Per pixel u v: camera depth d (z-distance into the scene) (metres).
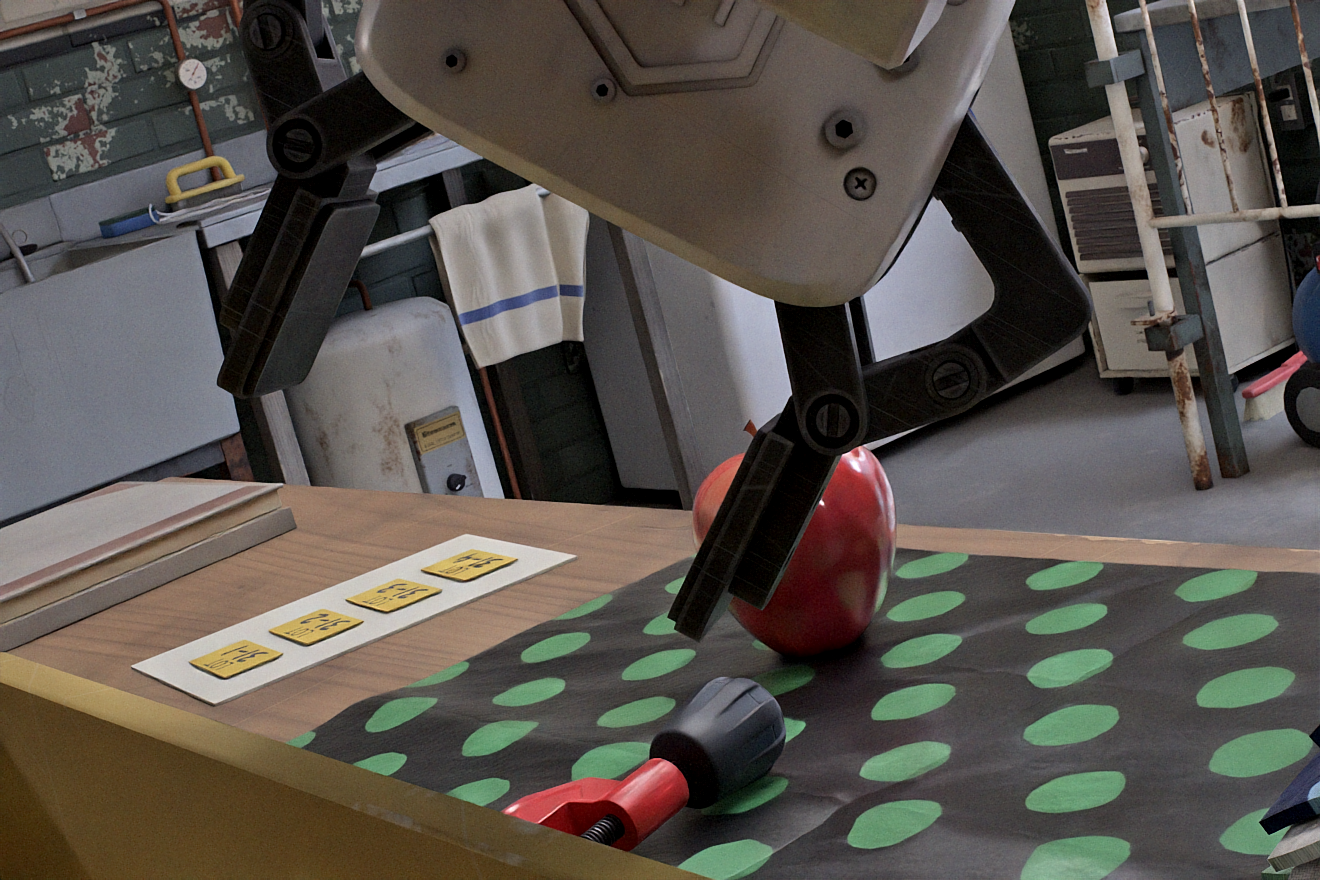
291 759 0.404
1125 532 3.936
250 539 1.304
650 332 4.463
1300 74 4.625
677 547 1.057
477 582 1.086
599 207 0.404
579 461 5.130
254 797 0.408
